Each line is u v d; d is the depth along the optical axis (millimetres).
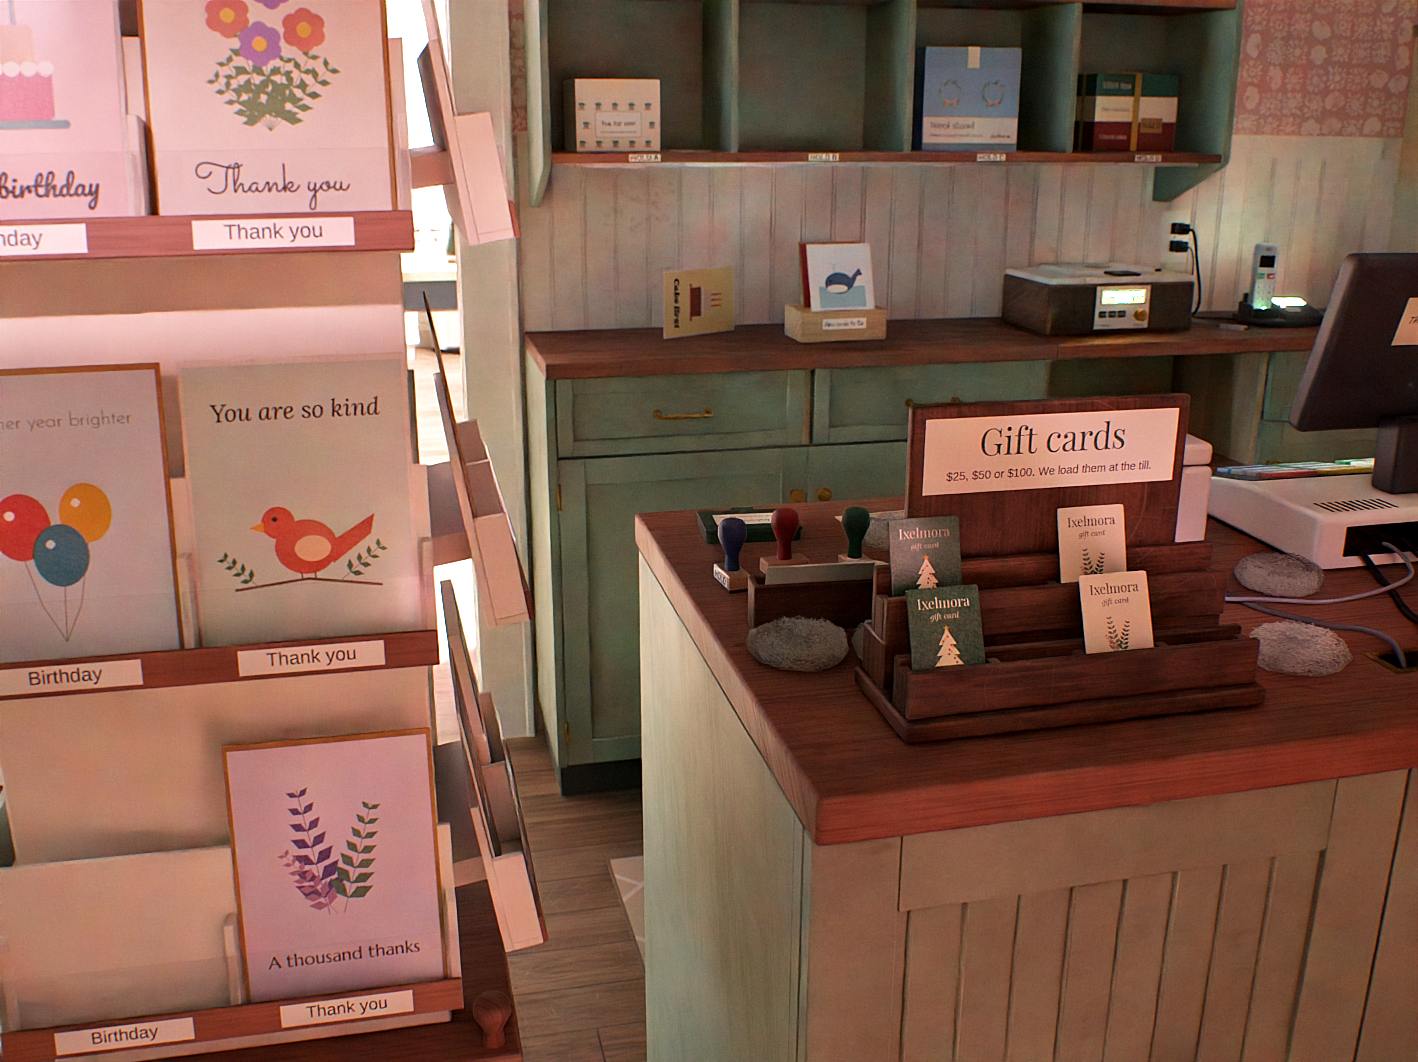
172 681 788
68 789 866
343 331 823
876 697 966
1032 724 932
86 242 709
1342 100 3033
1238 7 2633
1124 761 895
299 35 740
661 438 2517
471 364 2735
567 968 2187
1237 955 992
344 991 880
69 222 706
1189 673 962
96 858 859
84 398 777
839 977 904
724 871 1126
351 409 813
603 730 2671
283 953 888
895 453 2636
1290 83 2991
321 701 888
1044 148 2737
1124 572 971
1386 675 1031
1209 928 977
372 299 821
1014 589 965
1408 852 994
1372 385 1297
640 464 2522
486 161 806
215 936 879
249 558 811
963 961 929
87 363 793
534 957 2216
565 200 2698
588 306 2771
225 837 900
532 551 2893
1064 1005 964
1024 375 2652
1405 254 1233
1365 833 978
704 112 2681
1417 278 1233
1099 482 992
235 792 867
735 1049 1131
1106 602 966
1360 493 1324
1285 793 949
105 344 793
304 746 873
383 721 903
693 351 2532
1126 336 2733
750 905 1042
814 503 1483
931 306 2944
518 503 2839
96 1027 844
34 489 777
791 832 910
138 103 729
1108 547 998
